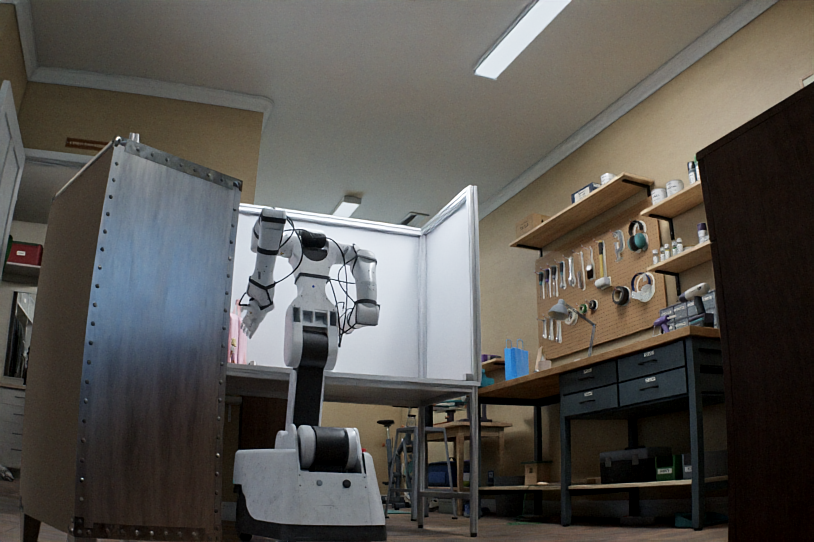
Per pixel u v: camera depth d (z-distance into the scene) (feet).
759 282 3.198
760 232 3.221
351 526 7.247
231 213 5.557
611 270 14.058
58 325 4.906
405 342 13.000
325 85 13.944
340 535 7.136
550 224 15.426
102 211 4.649
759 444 3.039
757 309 3.192
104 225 4.644
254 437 12.654
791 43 9.590
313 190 19.172
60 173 17.620
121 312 4.632
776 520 2.823
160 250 4.979
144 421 4.595
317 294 9.174
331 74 13.541
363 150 16.830
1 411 17.857
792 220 3.008
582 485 11.232
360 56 12.927
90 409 4.291
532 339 16.916
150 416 4.641
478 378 10.685
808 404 2.777
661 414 11.688
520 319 17.596
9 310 20.169
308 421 8.826
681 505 11.063
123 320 4.632
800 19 9.356
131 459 4.446
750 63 10.564
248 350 11.869
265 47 12.554
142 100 13.431
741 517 3.052
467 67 13.252
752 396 3.143
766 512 2.898
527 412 16.679
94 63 12.635
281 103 14.617
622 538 8.435
